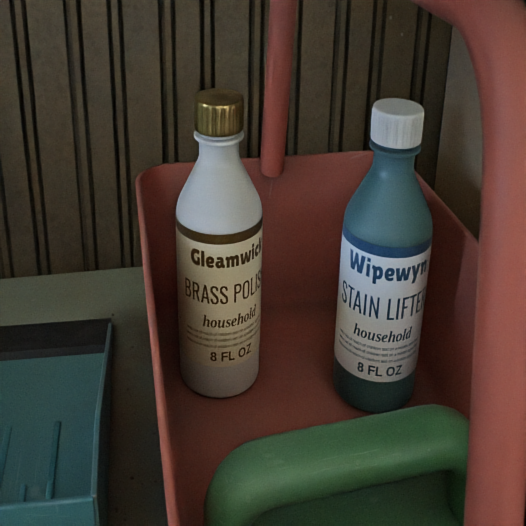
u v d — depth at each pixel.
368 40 0.654
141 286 0.565
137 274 0.580
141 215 0.427
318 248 0.533
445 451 0.288
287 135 0.676
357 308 0.416
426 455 0.286
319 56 0.651
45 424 0.427
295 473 0.274
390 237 0.392
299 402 0.447
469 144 0.510
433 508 0.325
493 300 0.192
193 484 0.390
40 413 0.435
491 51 0.185
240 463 0.278
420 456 0.285
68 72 0.615
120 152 0.651
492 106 0.185
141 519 0.376
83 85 0.624
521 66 0.181
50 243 0.671
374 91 0.674
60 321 0.524
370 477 0.281
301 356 0.486
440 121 0.697
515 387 0.194
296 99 0.667
